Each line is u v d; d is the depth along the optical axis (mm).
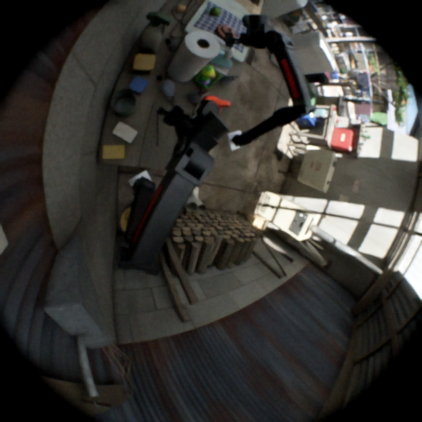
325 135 1382
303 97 234
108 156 415
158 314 703
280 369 431
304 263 1788
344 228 1451
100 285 460
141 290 825
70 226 235
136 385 247
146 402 175
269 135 1758
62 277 129
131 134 424
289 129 1897
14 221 51
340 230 1507
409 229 393
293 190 2278
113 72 228
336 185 1574
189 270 1091
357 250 1224
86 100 172
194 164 224
